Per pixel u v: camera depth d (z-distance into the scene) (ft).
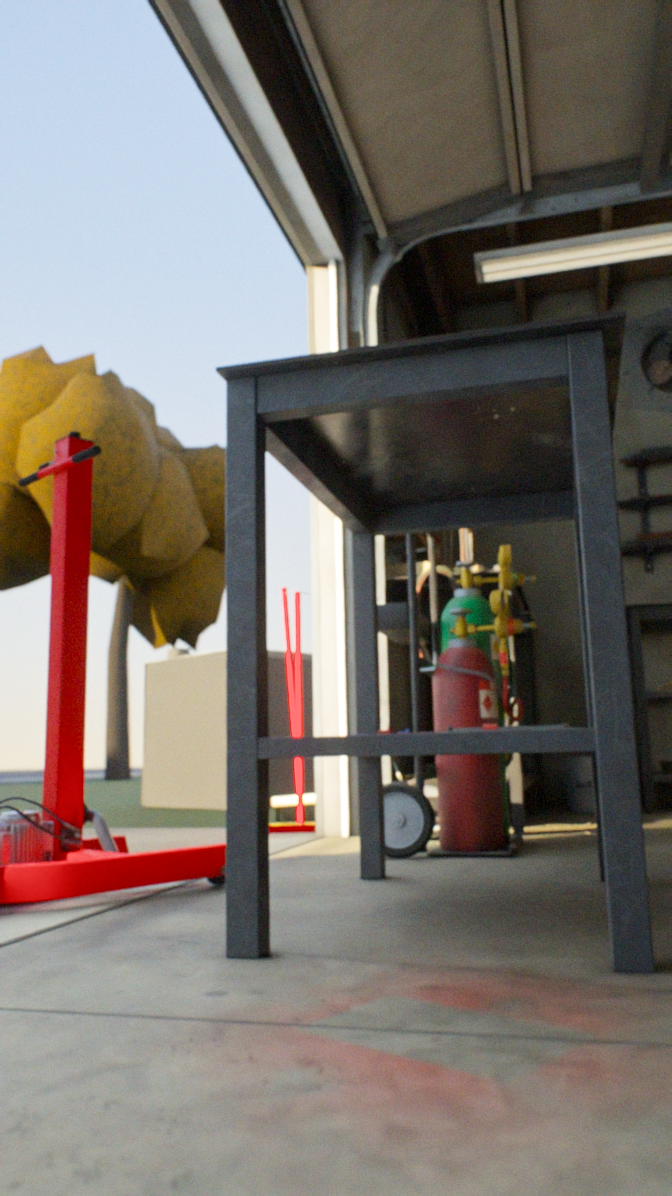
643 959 3.616
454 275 15.251
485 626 8.324
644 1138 2.081
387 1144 2.081
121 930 4.776
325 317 11.122
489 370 4.211
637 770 3.742
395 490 6.534
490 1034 2.870
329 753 4.095
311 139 9.967
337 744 4.093
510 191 10.598
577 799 12.999
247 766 4.178
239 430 4.480
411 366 4.315
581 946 4.128
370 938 4.418
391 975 3.669
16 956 4.194
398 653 12.924
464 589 9.011
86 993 3.496
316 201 9.999
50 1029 3.036
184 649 17.901
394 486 6.436
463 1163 1.975
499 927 4.619
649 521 14.822
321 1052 2.737
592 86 9.141
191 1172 1.963
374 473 6.128
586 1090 2.382
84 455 6.376
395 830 7.790
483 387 4.235
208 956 4.100
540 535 15.246
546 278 15.416
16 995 3.491
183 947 4.308
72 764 6.318
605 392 4.039
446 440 5.513
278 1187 1.885
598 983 3.468
